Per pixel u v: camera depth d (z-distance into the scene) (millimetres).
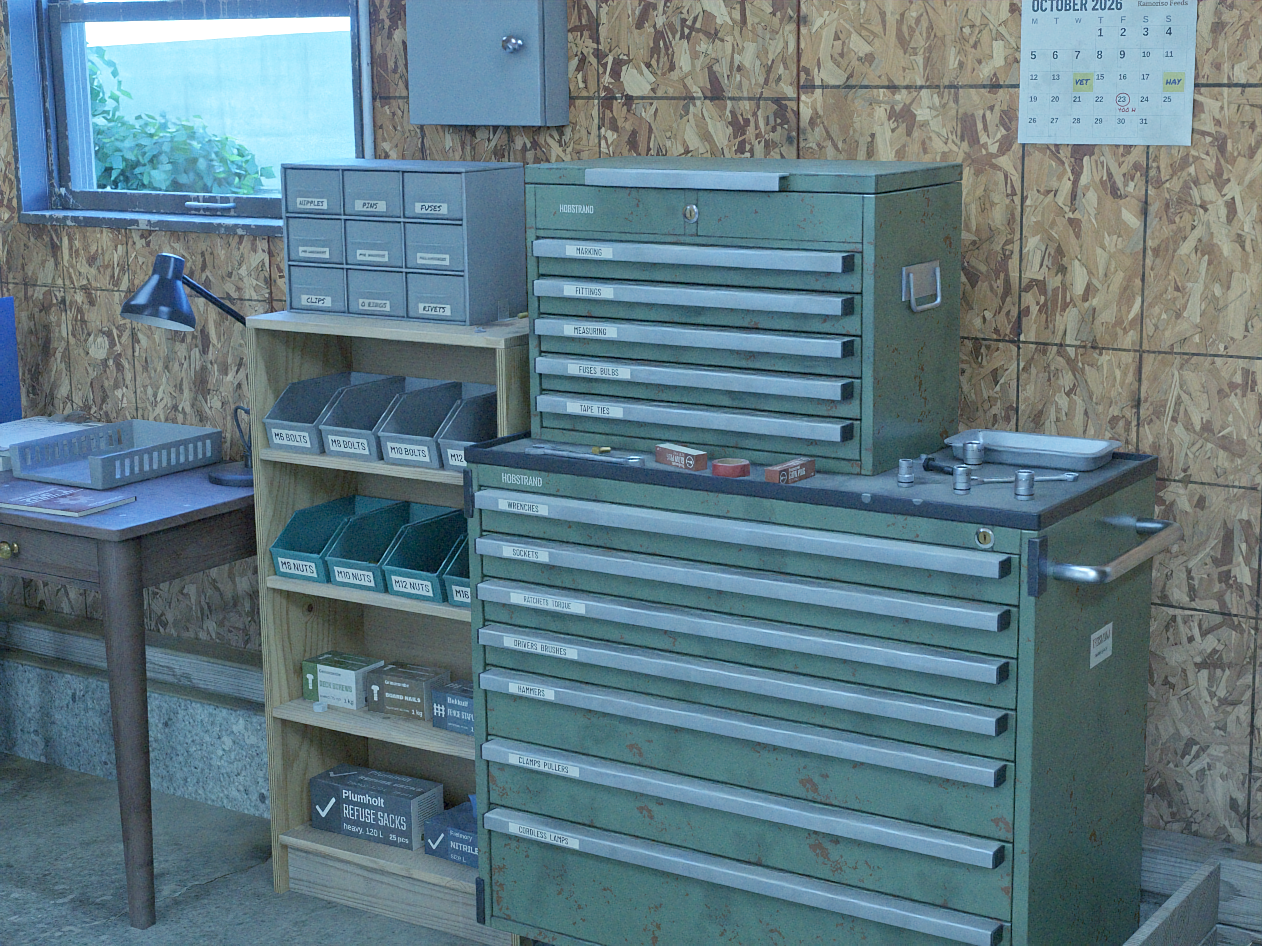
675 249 3174
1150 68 3211
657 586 3162
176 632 4614
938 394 3259
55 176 4690
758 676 3058
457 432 3636
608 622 3224
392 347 3955
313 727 4026
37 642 4752
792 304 3080
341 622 4065
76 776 4659
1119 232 3285
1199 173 3200
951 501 2924
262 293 4297
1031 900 2920
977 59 3363
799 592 2987
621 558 3157
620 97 3743
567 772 3276
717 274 3181
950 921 2953
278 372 3846
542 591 3261
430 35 3835
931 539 2893
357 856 3869
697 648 3142
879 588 2956
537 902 3402
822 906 3060
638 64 3710
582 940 3365
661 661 3142
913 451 3204
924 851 2950
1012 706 2873
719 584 3059
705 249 3147
